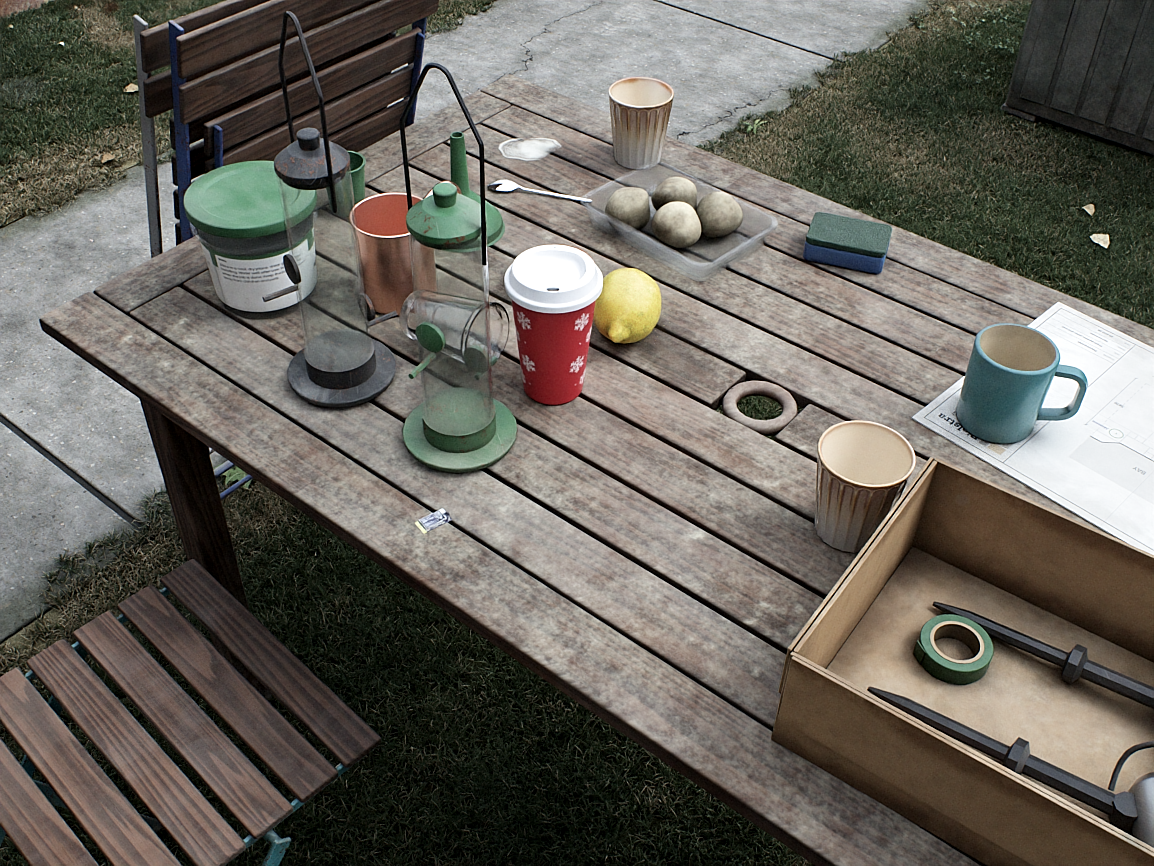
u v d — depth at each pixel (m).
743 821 1.680
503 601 1.042
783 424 1.224
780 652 1.007
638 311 1.266
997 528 1.022
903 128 3.199
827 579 1.067
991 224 2.858
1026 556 1.020
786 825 0.888
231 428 1.202
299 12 1.383
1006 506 1.004
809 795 0.906
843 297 1.386
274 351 1.295
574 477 1.159
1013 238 2.790
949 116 3.258
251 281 1.296
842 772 0.909
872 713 0.844
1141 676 0.987
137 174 2.974
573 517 1.120
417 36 1.580
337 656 1.881
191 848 1.144
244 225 1.243
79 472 2.190
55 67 3.317
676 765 0.937
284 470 1.158
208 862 1.134
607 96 3.319
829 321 1.351
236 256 1.273
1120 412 1.239
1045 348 1.181
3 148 3.007
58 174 2.947
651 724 0.951
